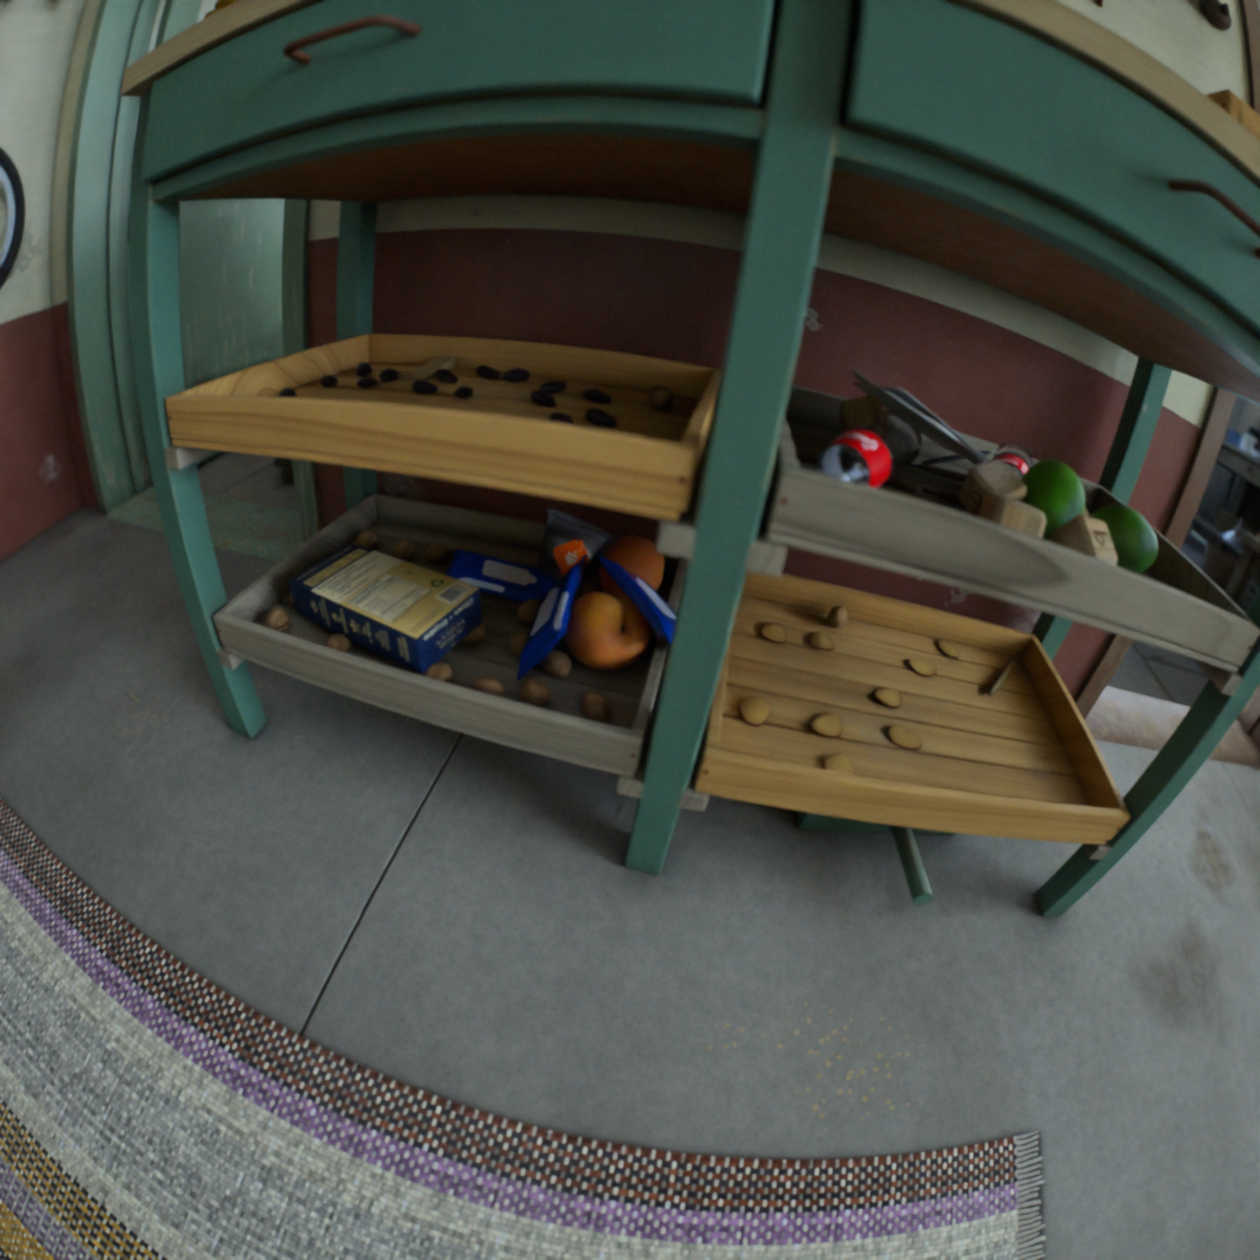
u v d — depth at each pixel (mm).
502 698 496
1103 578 317
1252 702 872
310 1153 260
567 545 688
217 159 257
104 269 781
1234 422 2353
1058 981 452
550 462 361
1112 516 388
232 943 405
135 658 690
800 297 274
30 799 423
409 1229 227
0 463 749
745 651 674
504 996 440
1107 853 455
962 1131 321
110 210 703
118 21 350
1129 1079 314
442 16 190
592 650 564
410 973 439
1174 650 327
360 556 616
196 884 443
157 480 430
